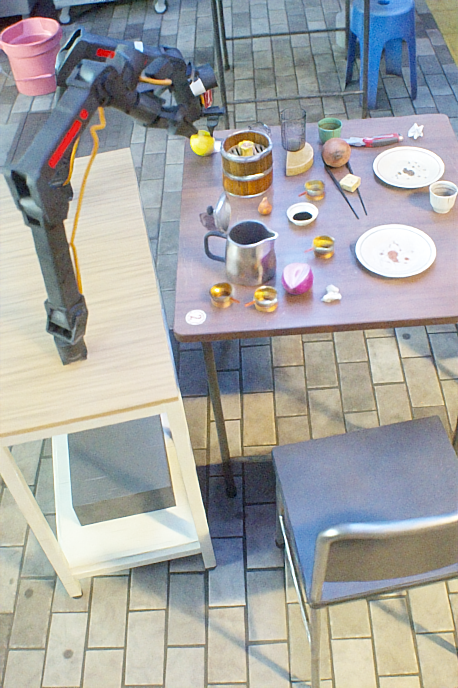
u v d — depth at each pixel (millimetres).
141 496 1993
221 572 2077
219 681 1873
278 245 1824
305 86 3803
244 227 1742
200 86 1891
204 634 1961
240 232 1754
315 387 2491
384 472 1695
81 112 1373
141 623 1997
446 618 1922
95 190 2059
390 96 3670
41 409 1553
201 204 1963
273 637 1938
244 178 1924
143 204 3253
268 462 2309
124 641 1968
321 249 1757
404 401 2414
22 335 1705
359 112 3592
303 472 1716
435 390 2431
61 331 1605
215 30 3167
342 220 1866
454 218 1832
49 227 1415
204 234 1879
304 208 1893
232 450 2351
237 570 2077
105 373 1604
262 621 1970
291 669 1877
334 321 1637
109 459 2062
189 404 2490
